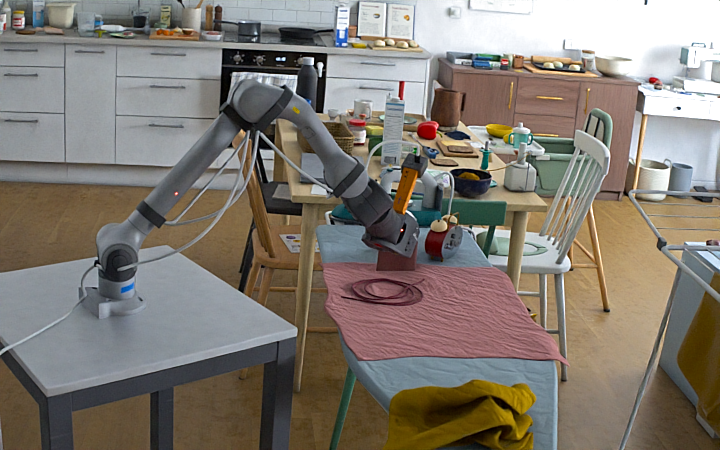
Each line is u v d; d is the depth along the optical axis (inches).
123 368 54.50
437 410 52.12
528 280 168.91
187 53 204.05
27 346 56.42
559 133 217.58
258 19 224.41
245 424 116.09
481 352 61.64
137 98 206.81
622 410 121.54
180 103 207.39
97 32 202.13
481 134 160.62
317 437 113.78
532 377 58.34
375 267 76.51
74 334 58.53
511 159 219.28
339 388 126.48
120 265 60.06
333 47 204.35
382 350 61.48
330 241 82.41
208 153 60.93
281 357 61.26
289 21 224.72
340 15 203.16
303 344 122.82
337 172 63.09
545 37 227.24
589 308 156.76
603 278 154.93
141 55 203.92
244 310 63.70
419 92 207.80
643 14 225.67
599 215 211.22
